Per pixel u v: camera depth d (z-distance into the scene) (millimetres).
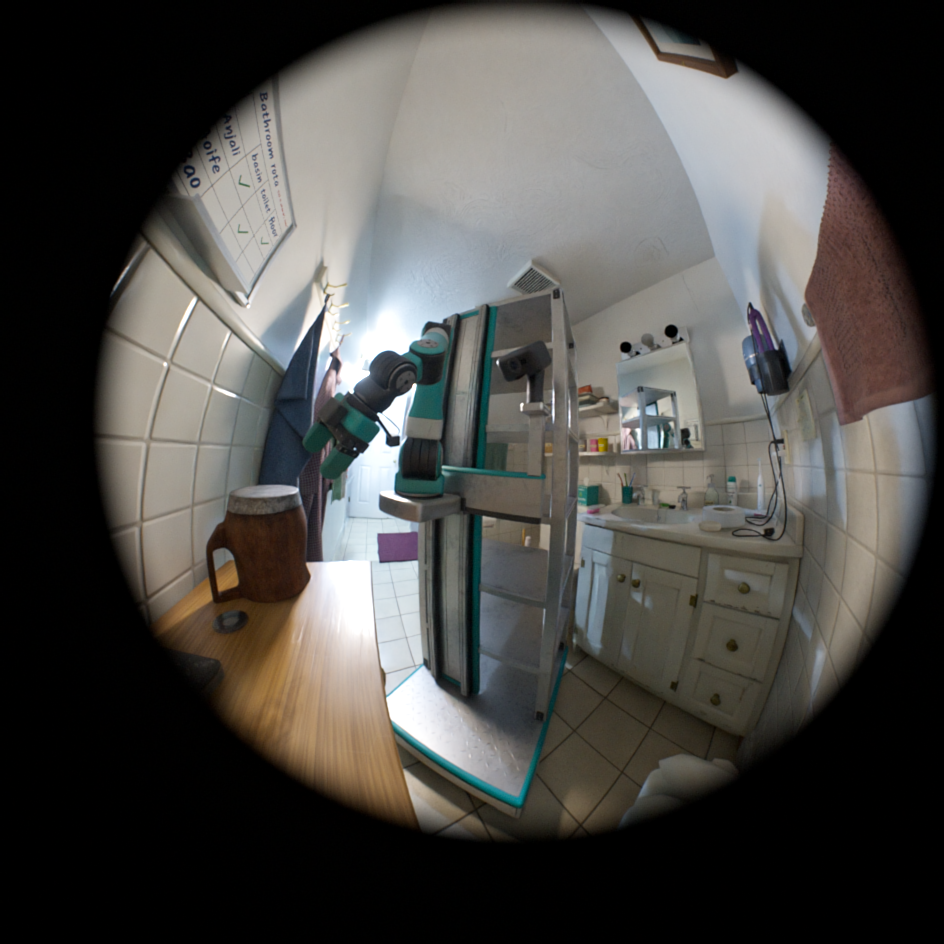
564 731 396
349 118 220
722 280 842
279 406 416
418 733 305
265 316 304
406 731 303
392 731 84
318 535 686
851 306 56
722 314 856
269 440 392
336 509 1547
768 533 394
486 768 234
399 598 1139
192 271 106
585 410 1376
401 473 501
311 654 131
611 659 610
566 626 730
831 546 172
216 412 214
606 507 1037
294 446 475
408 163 569
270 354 356
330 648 149
